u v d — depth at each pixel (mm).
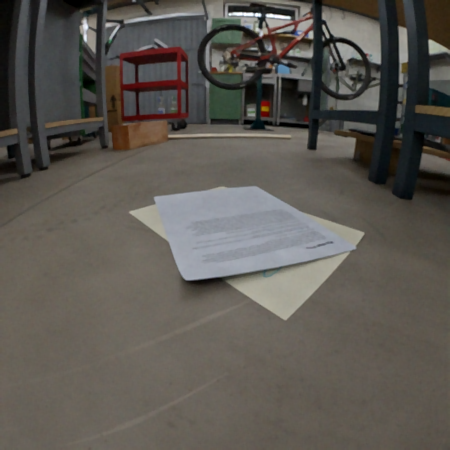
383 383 115
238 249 274
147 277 225
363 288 206
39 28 520
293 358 144
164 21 3585
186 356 147
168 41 3762
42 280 206
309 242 288
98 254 258
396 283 208
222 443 93
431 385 100
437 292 186
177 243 284
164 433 96
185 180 549
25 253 248
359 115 636
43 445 70
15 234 292
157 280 221
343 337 156
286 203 418
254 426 102
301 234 308
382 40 440
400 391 105
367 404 104
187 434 97
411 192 458
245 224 335
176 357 145
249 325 173
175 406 113
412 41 331
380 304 184
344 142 1815
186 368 138
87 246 273
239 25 1991
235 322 176
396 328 156
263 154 926
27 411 86
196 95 4196
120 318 174
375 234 309
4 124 693
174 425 102
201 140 1394
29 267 223
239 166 698
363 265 241
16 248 256
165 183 526
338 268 238
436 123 327
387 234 309
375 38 3437
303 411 108
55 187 519
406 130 426
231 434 98
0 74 602
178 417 106
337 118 799
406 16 316
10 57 466
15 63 478
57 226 321
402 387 107
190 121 4387
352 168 759
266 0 3355
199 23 3603
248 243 286
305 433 95
